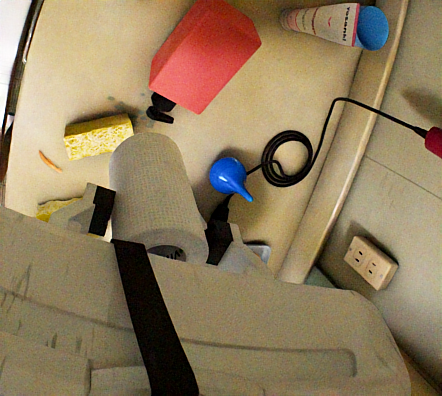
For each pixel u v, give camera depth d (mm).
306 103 613
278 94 590
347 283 563
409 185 497
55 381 72
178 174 192
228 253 178
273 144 611
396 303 459
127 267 118
